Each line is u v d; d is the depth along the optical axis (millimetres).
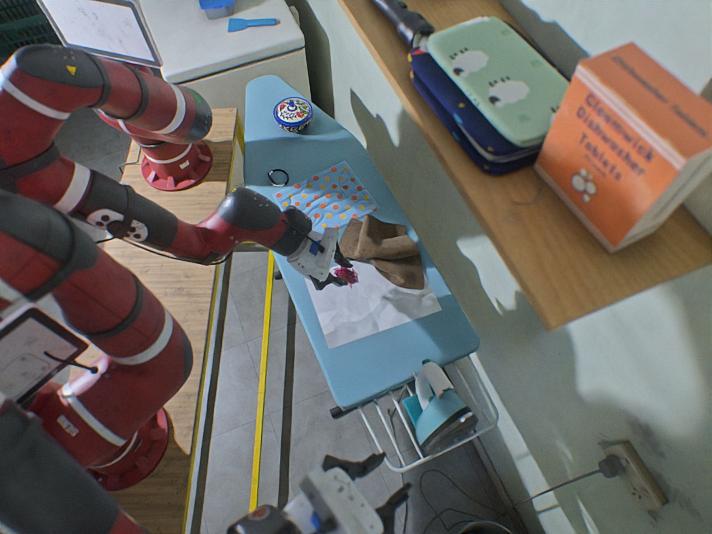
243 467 1913
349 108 1997
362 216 1389
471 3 841
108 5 1005
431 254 1652
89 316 605
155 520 1026
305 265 1099
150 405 810
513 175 660
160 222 956
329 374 1177
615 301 572
